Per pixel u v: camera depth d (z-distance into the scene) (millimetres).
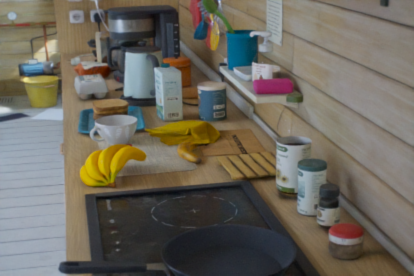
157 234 1434
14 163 4067
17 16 5521
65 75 3037
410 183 1240
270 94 1782
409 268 1262
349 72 1464
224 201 1598
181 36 3617
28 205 3441
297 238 1409
